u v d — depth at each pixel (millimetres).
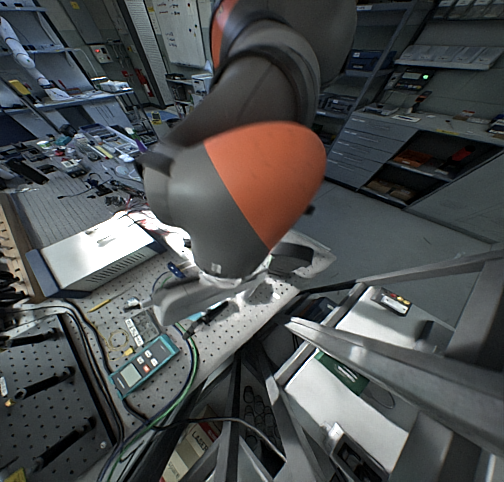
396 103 1565
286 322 468
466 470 119
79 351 411
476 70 1179
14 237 589
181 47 2592
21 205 755
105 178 883
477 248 1563
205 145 107
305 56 149
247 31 162
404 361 136
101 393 360
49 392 354
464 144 1473
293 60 138
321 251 583
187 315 212
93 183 729
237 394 470
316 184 116
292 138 97
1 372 378
